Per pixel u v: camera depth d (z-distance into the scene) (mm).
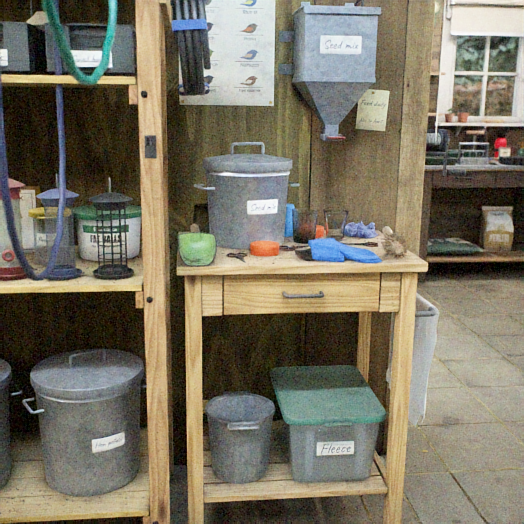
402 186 2293
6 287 1662
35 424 2349
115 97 2130
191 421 1878
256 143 2019
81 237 1937
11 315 2253
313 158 2240
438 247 5054
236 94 2165
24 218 2010
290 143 2220
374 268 1812
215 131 2186
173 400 2383
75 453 1864
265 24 2126
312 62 1960
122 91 2128
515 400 3002
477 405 2946
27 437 2232
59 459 1883
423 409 2070
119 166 2179
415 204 2312
